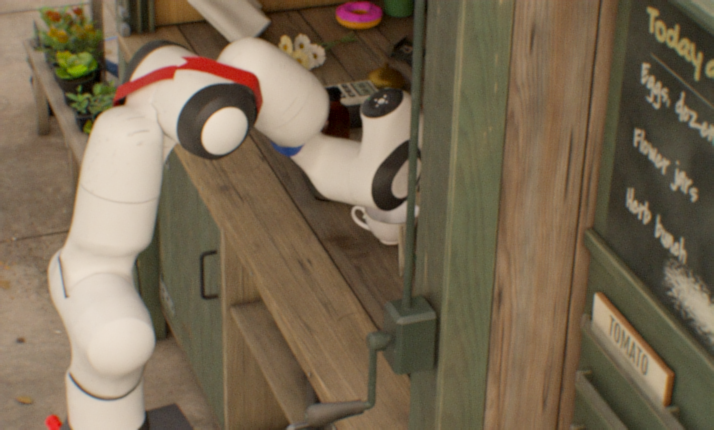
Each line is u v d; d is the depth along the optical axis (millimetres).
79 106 4644
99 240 2300
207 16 3771
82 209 2300
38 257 4632
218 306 3644
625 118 2052
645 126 2008
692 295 1965
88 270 2379
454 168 2069
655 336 2068
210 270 3663
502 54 2013
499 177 2100
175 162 3825
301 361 2798
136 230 2305
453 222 2109
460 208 2102
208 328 3771
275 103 2343
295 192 3234
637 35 1992
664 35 1931
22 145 5181
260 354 3436
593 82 2091
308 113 2382
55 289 2409
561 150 2123
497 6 1978
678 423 2043
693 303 1963
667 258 2008
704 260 1926
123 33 3820
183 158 3396
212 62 2294
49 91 4832
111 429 2448
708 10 1722
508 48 2011
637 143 2033
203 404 4077
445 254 2134
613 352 2158
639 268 2079
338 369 2740
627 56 2023
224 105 2230
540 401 2320
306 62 3670
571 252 2209
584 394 2243
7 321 4362
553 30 2031
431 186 2142
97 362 2306
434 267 2178
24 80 5569
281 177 3283
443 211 2116
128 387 2418
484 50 2001
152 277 4199
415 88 2030
